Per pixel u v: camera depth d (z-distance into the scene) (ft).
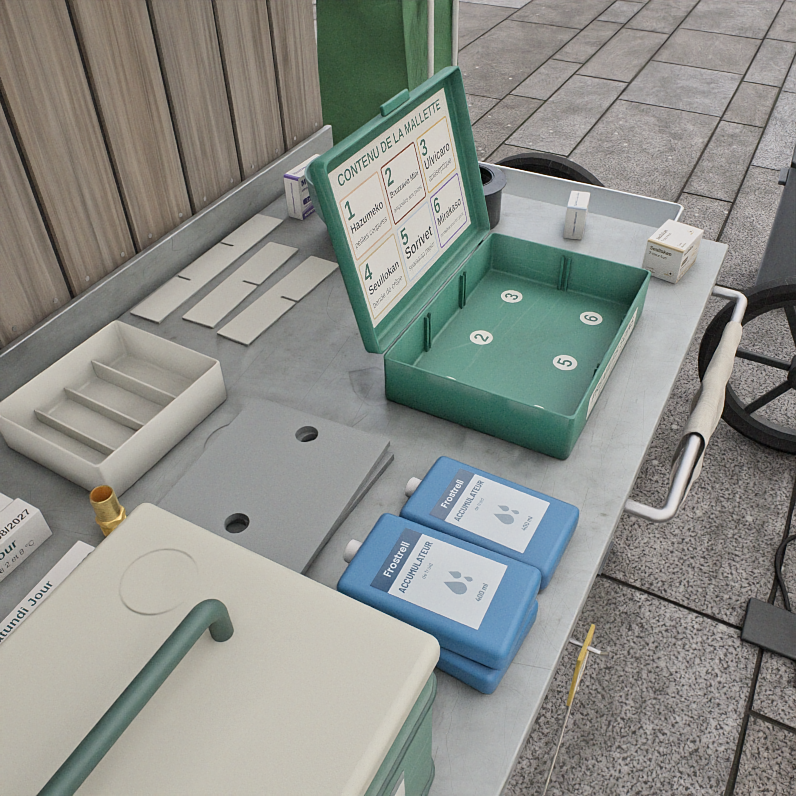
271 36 3.948
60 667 1.461
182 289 3.643
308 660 1.463
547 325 3.355
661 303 3.480
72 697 1.415
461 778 1.951
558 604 2.328
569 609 2.314
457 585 2.142
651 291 3.553
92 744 1.221
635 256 3.782
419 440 2.868
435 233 3.255
